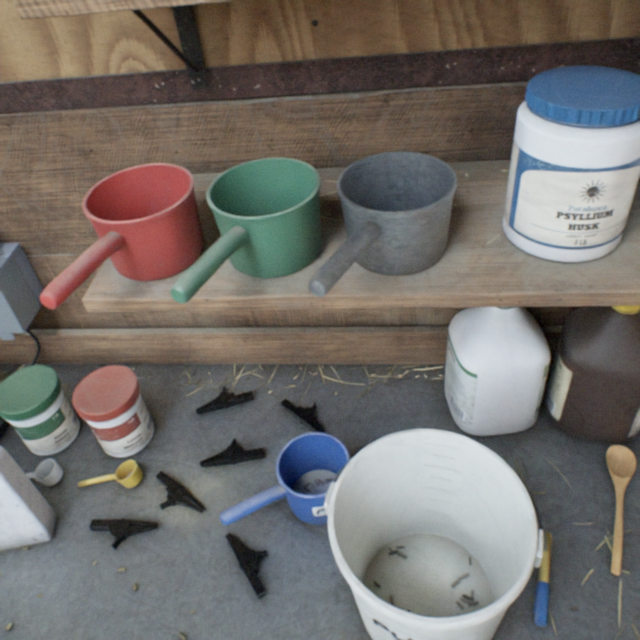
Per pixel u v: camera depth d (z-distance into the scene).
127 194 0.831
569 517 0.948
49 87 0.922
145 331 1.241
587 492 0.976
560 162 0.650
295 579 0.919
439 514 0.913
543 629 0.833
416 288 0.724
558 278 0.711
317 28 0.831
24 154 1.010
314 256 0.778
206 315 1.227
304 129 0.933
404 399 1.154
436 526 0.934
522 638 0.828
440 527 0.932
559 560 0.900
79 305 1.243
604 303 0.696
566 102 0.629
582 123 0.623
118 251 0.755
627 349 0.925
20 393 1.080
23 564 0.983
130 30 0.857
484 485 0.816
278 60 0.866
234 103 0.916
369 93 0.888
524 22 0.801
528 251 0.740
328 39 0.840
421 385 1.176
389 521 0.915
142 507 1.038
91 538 1.005
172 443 1.133
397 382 1.187
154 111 0.936
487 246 0.771
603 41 0.804
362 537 0.875
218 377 1.246
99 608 0.917
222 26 0.841
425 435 0.815
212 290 0.761
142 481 1.077
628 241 0.749
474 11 0.798
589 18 0.791
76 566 0.971
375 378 1.201
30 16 0.613
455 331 1.026
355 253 0.645
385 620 0.697
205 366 1.274
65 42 0.877
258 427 1.140
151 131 0.960
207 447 1.118
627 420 0.985
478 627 0.679
